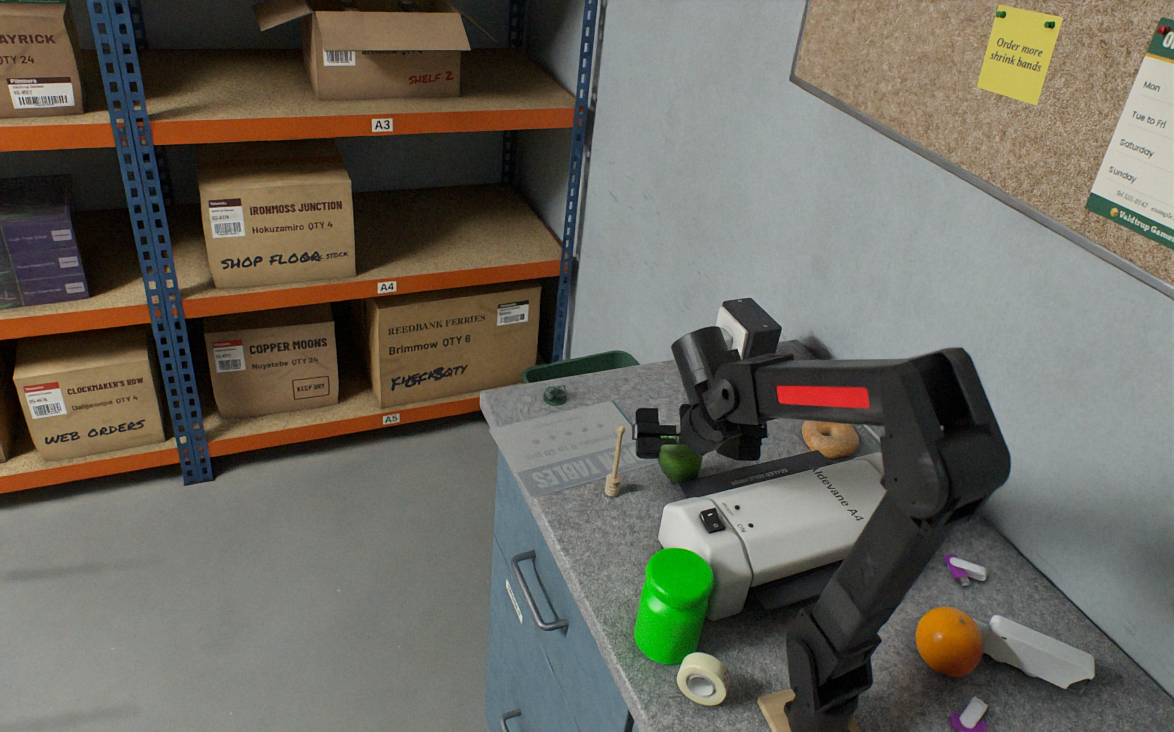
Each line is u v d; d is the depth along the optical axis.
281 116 1.948
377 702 1.878
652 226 2.060
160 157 2.395
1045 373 1.106
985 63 1.111
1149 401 0.982
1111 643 1.048
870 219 1.368
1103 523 1.057
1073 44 0.996
